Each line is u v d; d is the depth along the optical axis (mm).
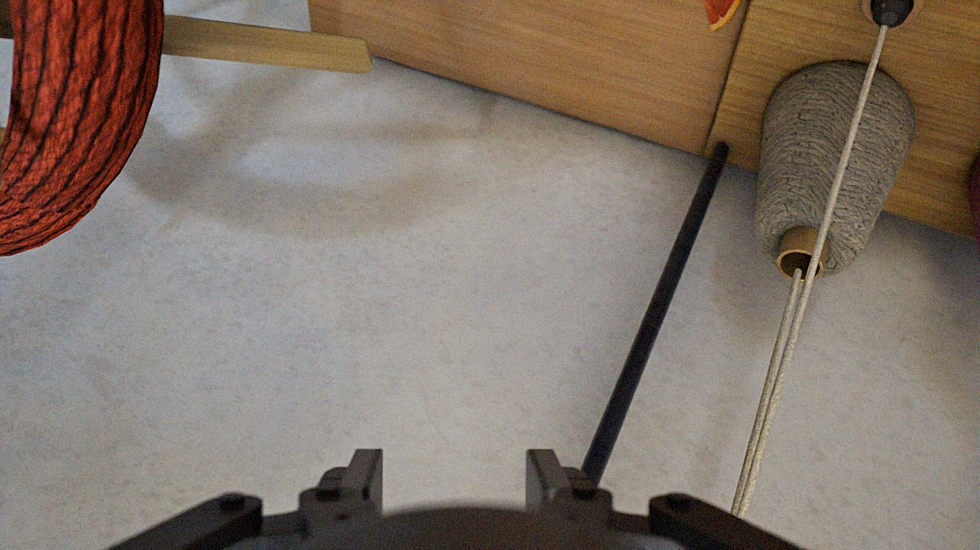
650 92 642
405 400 505
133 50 200
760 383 520
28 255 577
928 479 478
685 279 578
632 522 169
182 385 508
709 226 614
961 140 540
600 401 508
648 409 505
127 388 505
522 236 602
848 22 522
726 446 489
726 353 535
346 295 560
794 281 464
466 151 665
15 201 256
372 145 667
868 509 464
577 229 608
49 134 217
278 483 465
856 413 507
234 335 535
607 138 681
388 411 499
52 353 521
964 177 556
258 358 523
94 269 570
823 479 476
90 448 477
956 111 529
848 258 479
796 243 471
